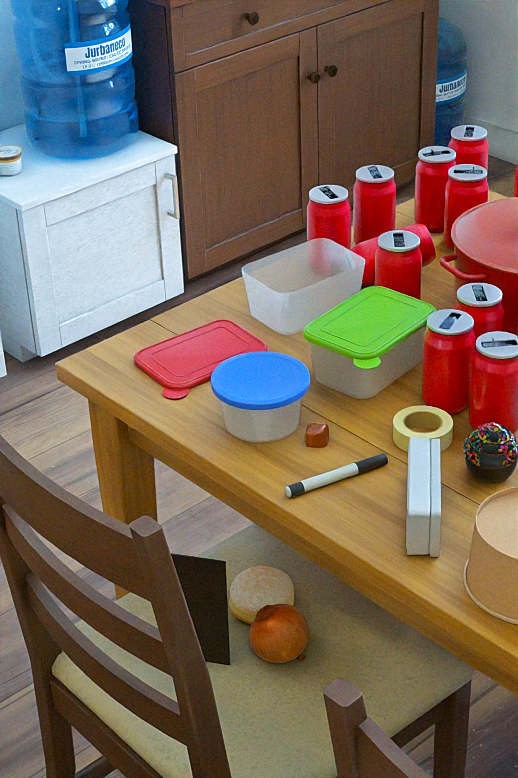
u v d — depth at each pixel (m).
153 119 3.430
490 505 1.549
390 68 3.818
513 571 1.470
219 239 3.623
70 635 1.690
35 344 3.334
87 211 3.268
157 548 1.371
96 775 2.054
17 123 3.519
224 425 1.828
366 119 3.831
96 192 3.255
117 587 2.181
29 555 1.664
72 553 1.493
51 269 3.252
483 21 4.180
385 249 1.963
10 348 3.436
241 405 1.747
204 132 3.444
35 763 2.342
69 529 1.475
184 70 3.321
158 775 1.747
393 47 3.793
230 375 1.800
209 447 1.787
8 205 3.159
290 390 1.766
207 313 2.075
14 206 3.136
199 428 1.824
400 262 1.963
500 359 1.713
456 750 1.920
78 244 3.288
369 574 1.596
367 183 2.151
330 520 1.654
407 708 1.791
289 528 1.684
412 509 1.564
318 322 1.884
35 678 1.899
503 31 4.138
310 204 2.115
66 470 3.036
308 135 3.688
